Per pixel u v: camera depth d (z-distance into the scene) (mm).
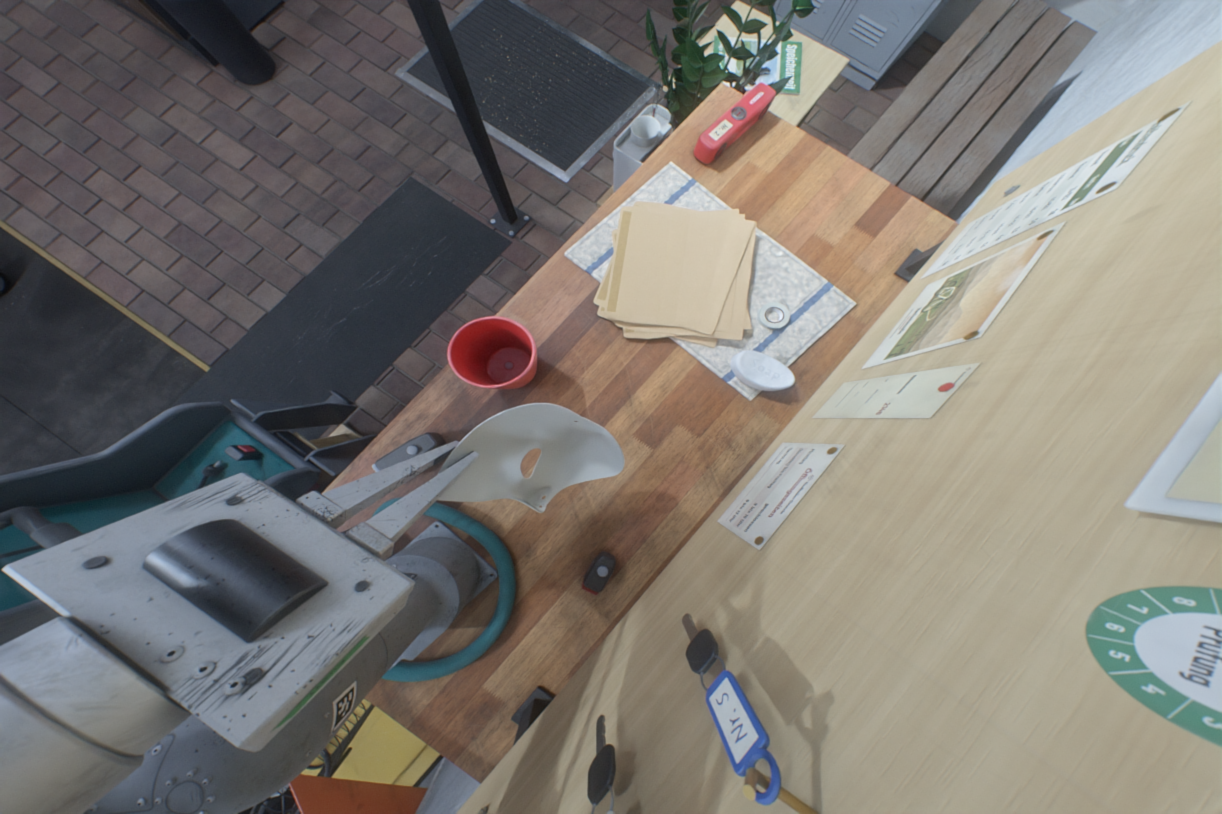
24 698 103
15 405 1309
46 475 672
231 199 1395
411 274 1365
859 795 121
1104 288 190
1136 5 1148
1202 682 86
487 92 1444
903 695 131
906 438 227
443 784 1017
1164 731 85
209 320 1346
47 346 1331
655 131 939
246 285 1361
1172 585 100
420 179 1410
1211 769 78
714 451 476
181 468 858
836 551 206
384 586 176
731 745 145
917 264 482
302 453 955
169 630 134
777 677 178
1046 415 165
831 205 513
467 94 869
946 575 150
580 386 484
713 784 164
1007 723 106
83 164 1405
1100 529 121
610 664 318
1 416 1304
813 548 222
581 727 283
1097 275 200
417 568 385
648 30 641
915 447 216
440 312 1354
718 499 470
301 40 1467
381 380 1332
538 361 486
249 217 1388
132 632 129
